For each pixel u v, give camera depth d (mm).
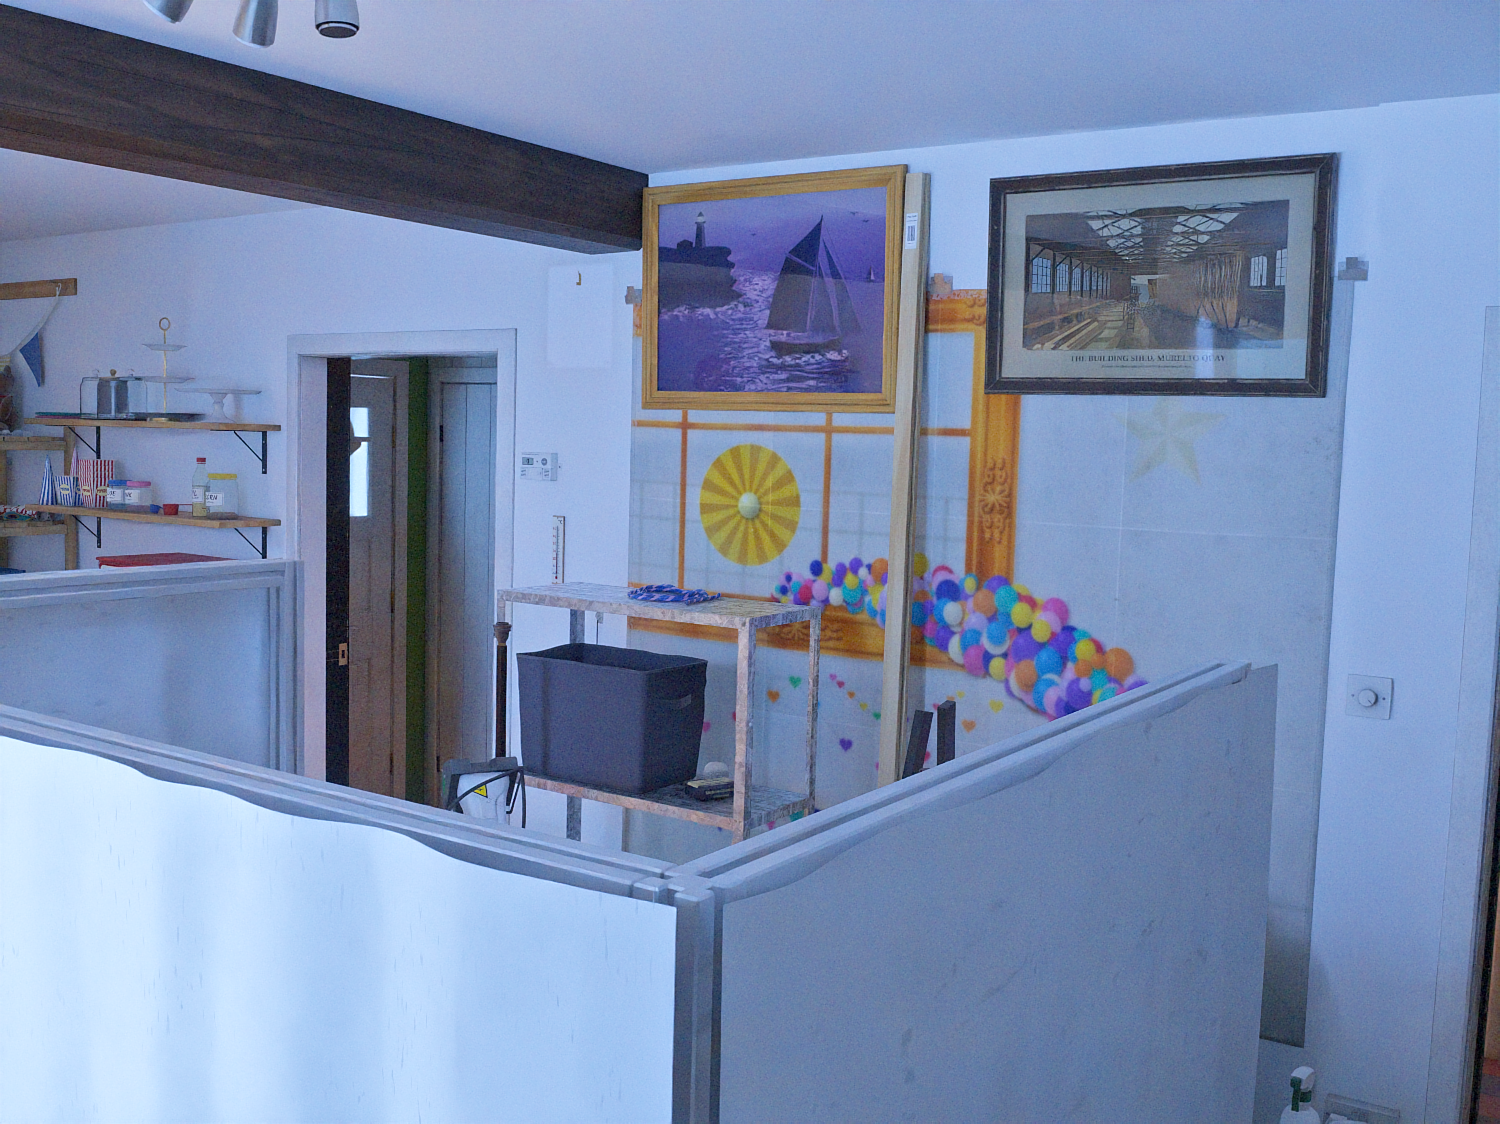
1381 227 2878
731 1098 687
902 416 3445
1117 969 1158
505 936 718
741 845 775
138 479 5318
